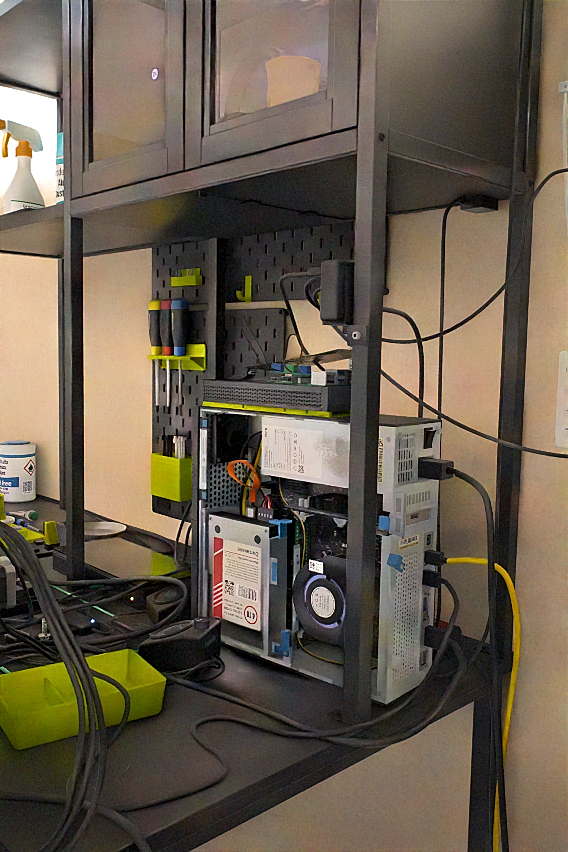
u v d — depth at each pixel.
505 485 0.905
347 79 0.709
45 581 0.613
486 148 0.816
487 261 0.953
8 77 1.514
